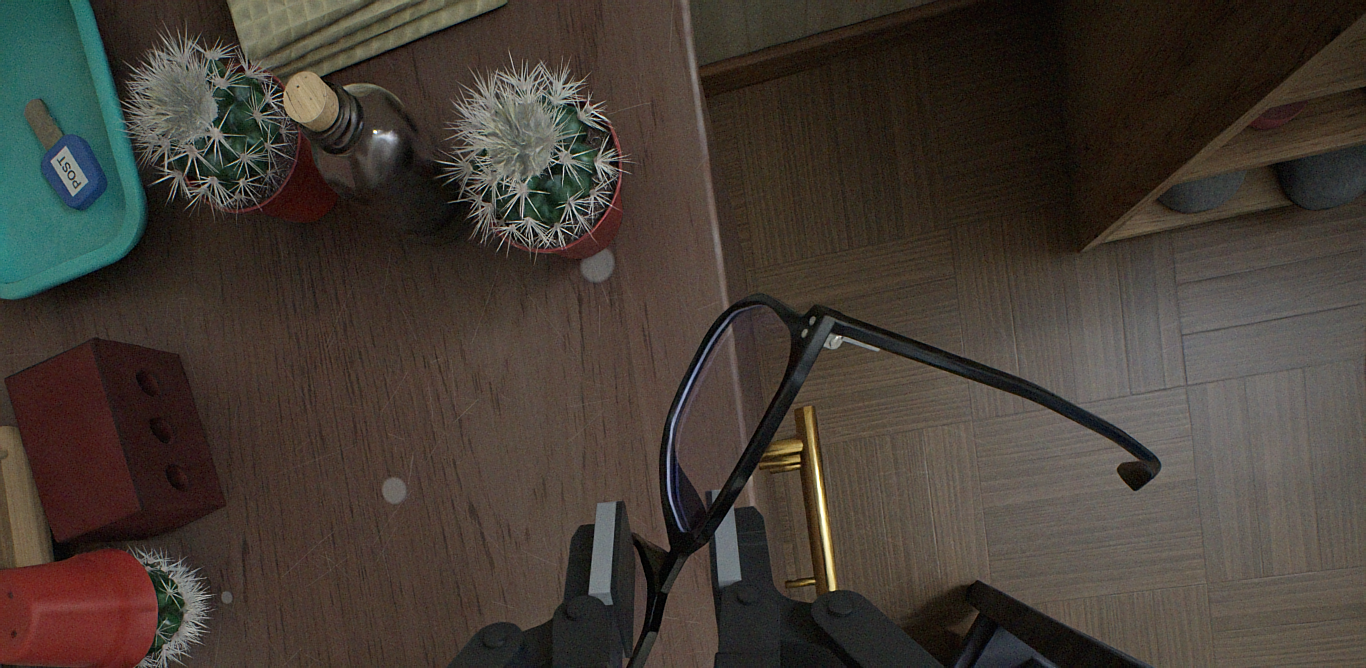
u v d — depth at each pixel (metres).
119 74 0.391
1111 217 0.905
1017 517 1.061
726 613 0.176
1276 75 0.592
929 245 1.052
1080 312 1.022
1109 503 1.036
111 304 0.404
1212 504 1.011
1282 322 0.977
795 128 1.073
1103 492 1.036
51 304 0.412
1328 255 0.960
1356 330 0.961
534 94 0.263
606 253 0.349
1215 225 0.982
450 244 0.364
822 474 0.459
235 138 0.306
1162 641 1.039
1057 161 1.011
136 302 0.401
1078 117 0.958
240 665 0.409
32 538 0.400
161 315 0.399
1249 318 0.984
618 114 0.342
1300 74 0.576
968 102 1.026
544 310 0.357
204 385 0.397
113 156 0.391
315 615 0.397
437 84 0.358
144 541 0.414
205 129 0.301
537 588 0.371
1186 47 0.706
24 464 0.397
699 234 0.340
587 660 0.173
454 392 0.370
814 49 1.011
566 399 0.359
